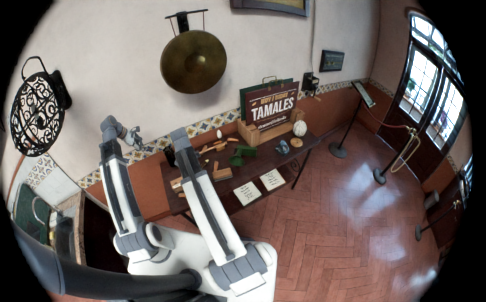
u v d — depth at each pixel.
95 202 0.853
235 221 1.445
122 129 0.527
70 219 0.532
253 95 0.851
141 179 1.005
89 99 0.477
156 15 0.408
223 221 0.361
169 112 0.802
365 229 1.125
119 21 0.328
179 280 0.277
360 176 1.607
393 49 0.964
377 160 1.732
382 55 1.247
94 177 0.744
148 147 0.870
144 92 0.647
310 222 1.342
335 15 0.716
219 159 0.982
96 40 0.318
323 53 0.970
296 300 0.803
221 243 0.303
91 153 0.648
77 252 0.376
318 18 0.716
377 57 1.367
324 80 1.248
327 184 1.615
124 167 0.445
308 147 0.996
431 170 0.892
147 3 0.337
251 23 0.633
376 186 1.449
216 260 0.300
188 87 0.637
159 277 0.219
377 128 2.015
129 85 0.576
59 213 0.470
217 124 1.032
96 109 0.534
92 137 0.602
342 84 1.447
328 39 0.898
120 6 0.271
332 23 0.778
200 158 0.999
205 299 0.307
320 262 1.030
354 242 1.069
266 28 0.685
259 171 0.897
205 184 0.424
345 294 0.686
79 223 0.528
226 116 1.022
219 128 1.069
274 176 1.498
